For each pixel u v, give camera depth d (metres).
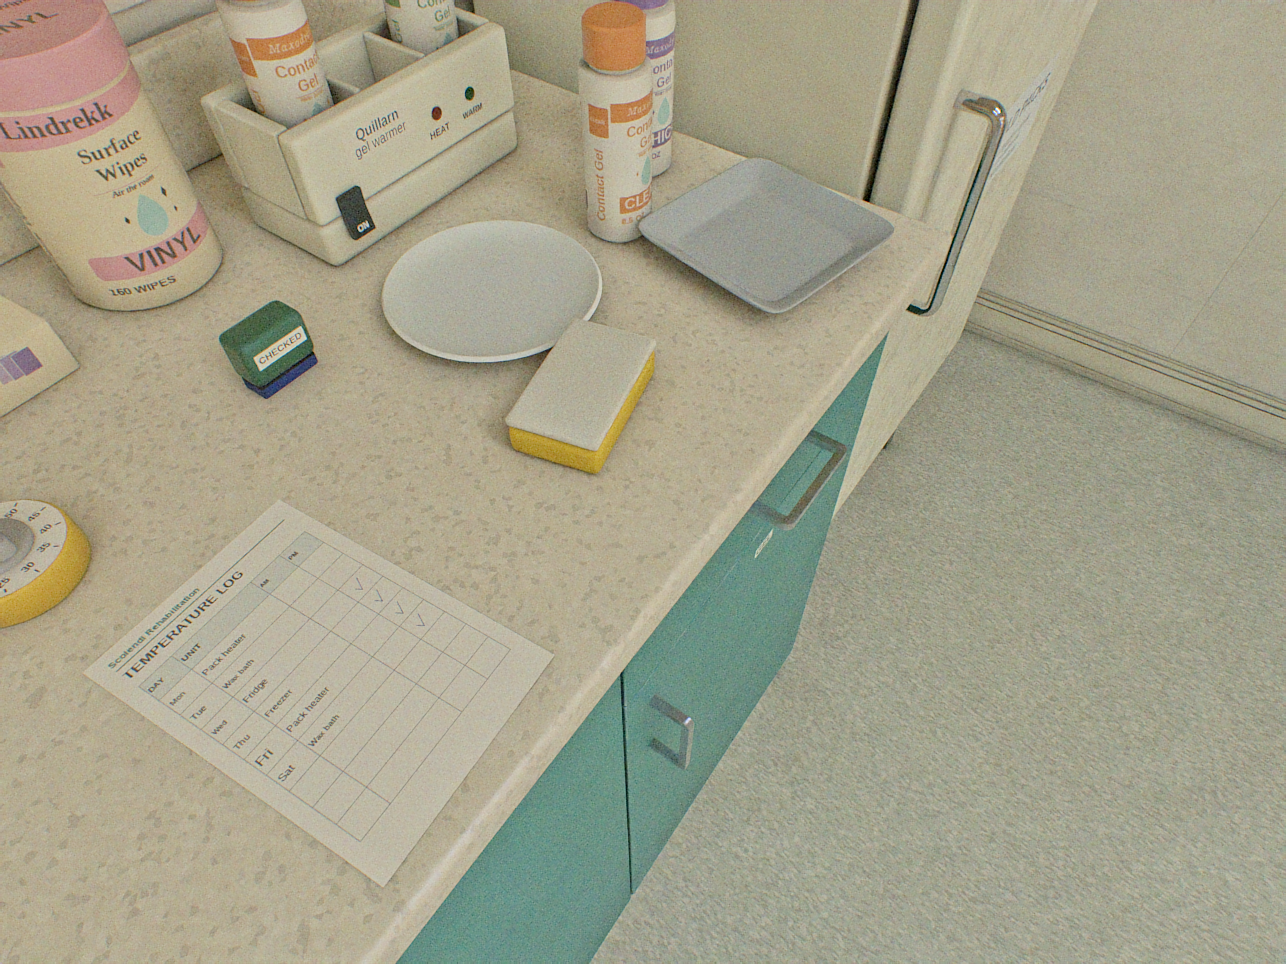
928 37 0.684
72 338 0.634
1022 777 1.342
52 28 0.534
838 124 0.776
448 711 0.455
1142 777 1.345
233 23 0.578
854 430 0.921
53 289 0.668
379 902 0.398
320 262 0.694
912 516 1.656
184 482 0.551
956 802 1.317
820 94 0.767
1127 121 1.540
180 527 0.529
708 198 0.728
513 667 0.470
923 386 1.416
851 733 1.382
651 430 0.583
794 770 1.344
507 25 0.928
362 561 0.514
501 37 0.718
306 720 0.451
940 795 1.323
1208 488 1.706
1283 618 1.525
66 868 0.408
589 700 0.474
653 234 0.690
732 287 0.645
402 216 0.716
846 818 1.299
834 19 0.717
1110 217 1.661
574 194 0.758
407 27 0.685
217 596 0.498
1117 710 1.413
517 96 0.863
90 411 0.589
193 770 0.436
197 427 0.581
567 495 0.547
